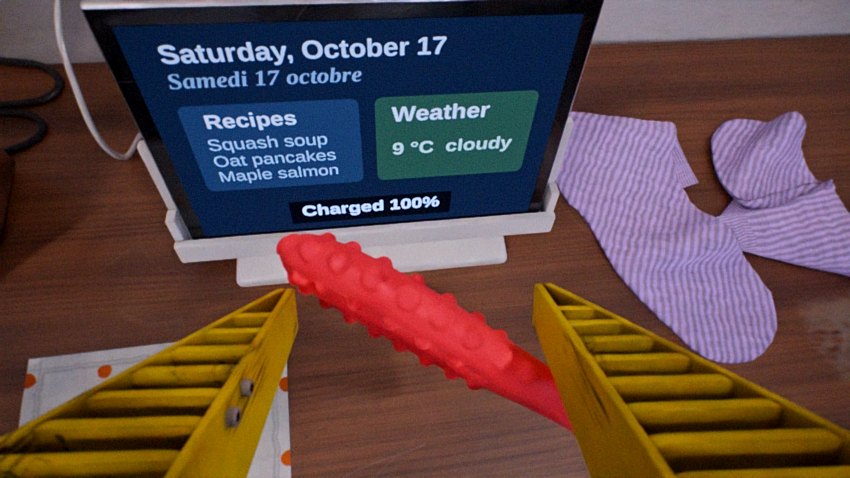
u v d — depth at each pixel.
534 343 0.394
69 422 0.086
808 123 0.501
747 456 0.081
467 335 0.118
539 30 0.282
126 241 0.395
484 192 0.375
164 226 0.402
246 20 0.255
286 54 0.271
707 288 0.419
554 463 0.362
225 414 0.091
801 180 0.469
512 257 0.419
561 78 0.309
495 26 0.276
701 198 0.457
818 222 0.430
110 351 0.363
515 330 0.396
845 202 0.470
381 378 0.374
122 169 0.418
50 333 0.365
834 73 0.530
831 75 0.529
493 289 0.407
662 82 0.505
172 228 0.354
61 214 0.399
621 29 0.509
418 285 0.119
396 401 0.368
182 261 0.373
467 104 0.313
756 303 0.418
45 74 0.445
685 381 0.097
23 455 0.078
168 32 0.253
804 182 0.468
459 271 0.410
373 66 0.284
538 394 0.127
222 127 0.300
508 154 0.350
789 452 0.081
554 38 0.287
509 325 0.397
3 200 0.383
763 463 0.082
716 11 0.504
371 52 0.277
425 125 0.320
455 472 0.354
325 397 0.365
